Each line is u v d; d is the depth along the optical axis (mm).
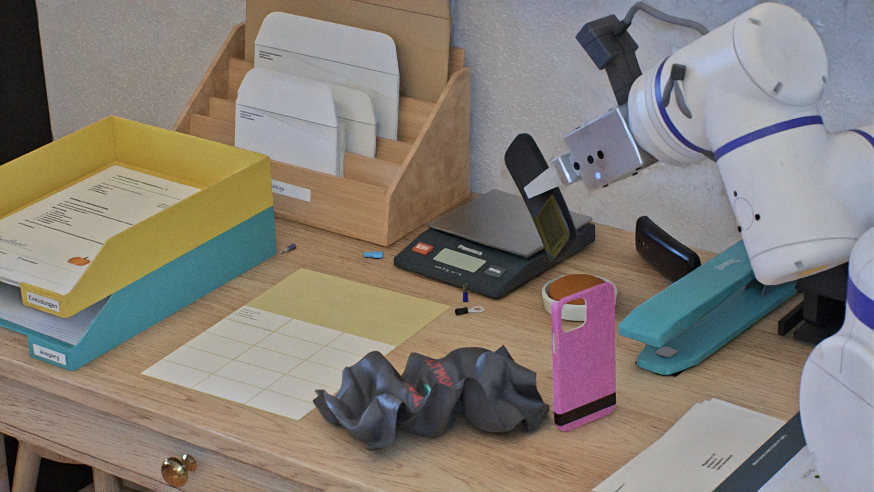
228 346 2335
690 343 2279
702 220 2530
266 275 2495
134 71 3015
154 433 2287
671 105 1905
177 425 2198
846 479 1719
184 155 2576
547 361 2279
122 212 2490
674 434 2123
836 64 2345
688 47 1909
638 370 2253
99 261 2291
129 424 2307
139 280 2352
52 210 2503
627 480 2047
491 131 2671
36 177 2544
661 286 2432
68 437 2380
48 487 3336
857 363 1668
